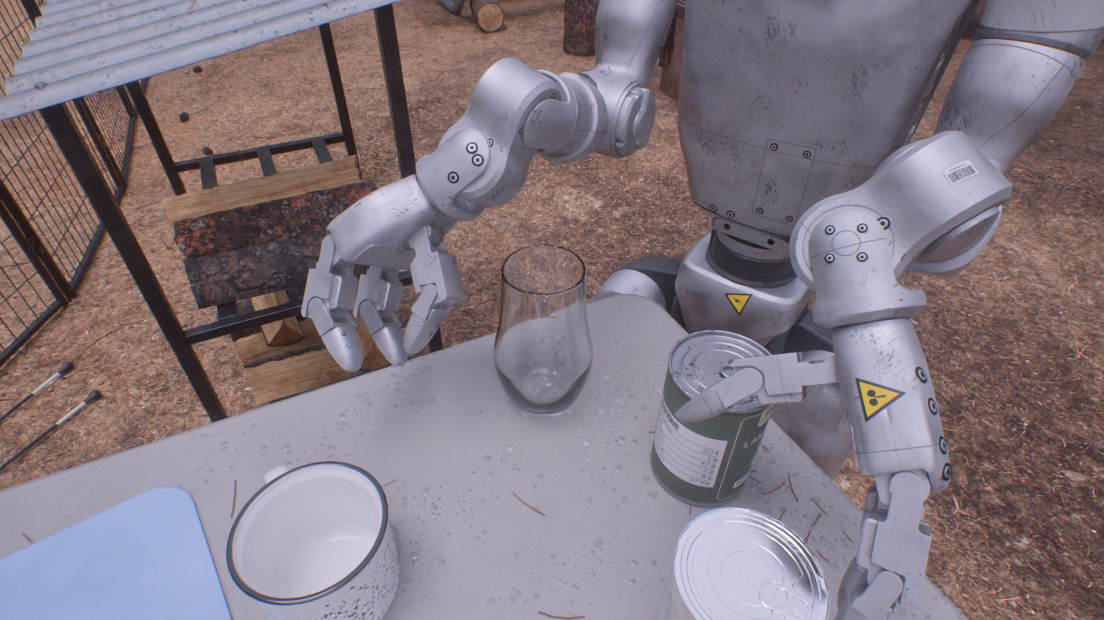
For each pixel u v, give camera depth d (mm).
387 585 387
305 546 428
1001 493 1315
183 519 450
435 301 443
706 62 509
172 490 469
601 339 603
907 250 305
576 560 430
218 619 396
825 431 621
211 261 1040
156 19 910
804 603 302
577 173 2404
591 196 2268
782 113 488
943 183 293
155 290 933
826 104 466
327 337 440
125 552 431
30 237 1648
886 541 286
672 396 419
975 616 1121
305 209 1172
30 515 457
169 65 759
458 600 409
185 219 1111
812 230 328
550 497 468
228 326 1024
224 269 1041
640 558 431
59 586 413
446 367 573
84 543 436
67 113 761
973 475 1349
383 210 429
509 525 450
